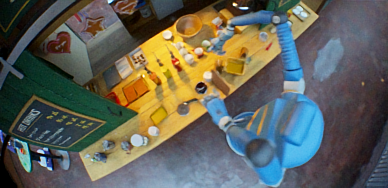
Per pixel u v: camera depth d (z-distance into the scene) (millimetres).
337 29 2922
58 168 1349
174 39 1661
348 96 2186
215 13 1845
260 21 1037
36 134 443
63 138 673
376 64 2481
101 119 889
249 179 1663
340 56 2588
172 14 3024
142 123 1181
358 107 2066
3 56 179
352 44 2733
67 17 440
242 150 518
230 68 1445
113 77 1411
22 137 328
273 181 579
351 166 1558
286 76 947
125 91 1323
